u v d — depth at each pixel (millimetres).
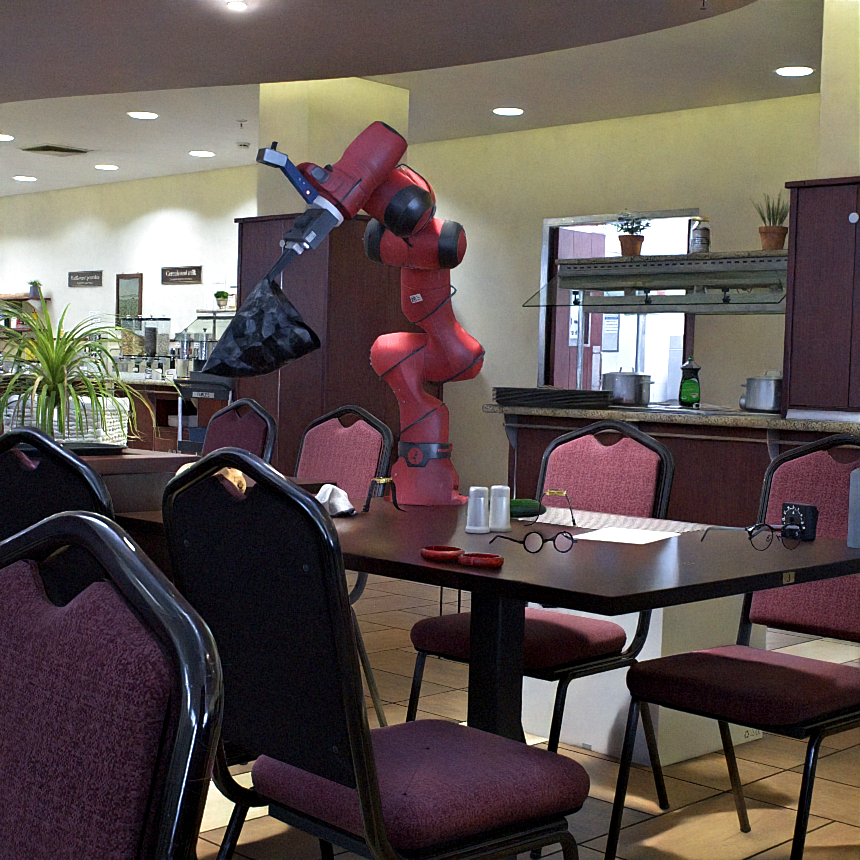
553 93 8646
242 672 1973
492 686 2669
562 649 3119
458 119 9637
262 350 2417
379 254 2954
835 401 5736
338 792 1975
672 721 3825
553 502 3592
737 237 8785
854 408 5751
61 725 930
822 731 2666
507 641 2675
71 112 9824
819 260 5779
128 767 873
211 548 1957
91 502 2189
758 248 8683
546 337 9879
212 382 8581
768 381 6284
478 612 2692
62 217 14243
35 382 2791
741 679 2725
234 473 2724
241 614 1939
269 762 2105
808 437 5775
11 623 1012
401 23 6202
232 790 2115
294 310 2435
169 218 12966
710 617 3927
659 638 3774
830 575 2375
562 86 8428
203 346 12246
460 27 6242
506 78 8248
